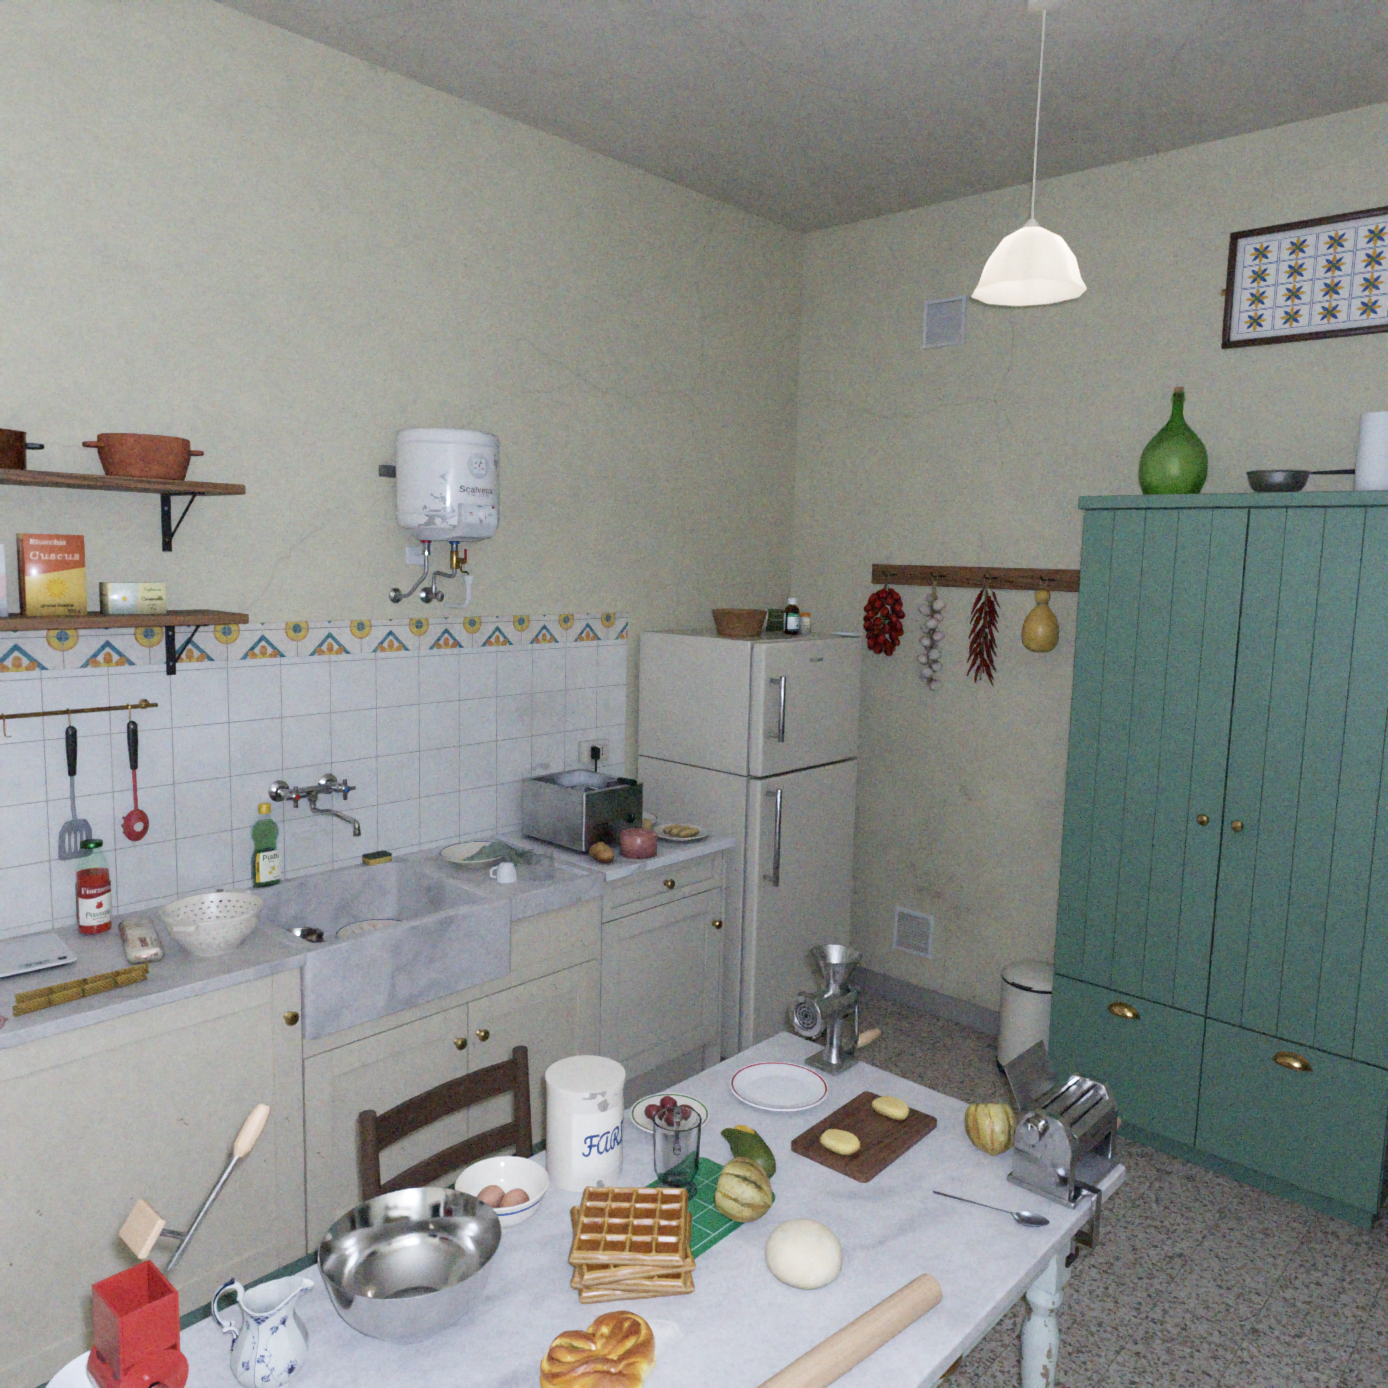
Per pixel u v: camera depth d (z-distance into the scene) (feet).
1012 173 12.428
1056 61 9.642
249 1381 4.276
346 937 8.672
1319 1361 8.246
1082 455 12.518
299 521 9.955
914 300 13.850
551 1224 5.508
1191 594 10.376
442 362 10.906
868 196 13.336
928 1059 13.095
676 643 12.795
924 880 14.364
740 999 12.555
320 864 10.426
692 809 12.811
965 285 13.358
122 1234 3.896
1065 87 10.161
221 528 9.434
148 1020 7.556
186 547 9.231
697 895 11.881
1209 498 10.167
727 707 12.321
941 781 14.083
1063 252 8.459
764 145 11.776
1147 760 10.772
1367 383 10.560
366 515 10.451
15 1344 7.149
